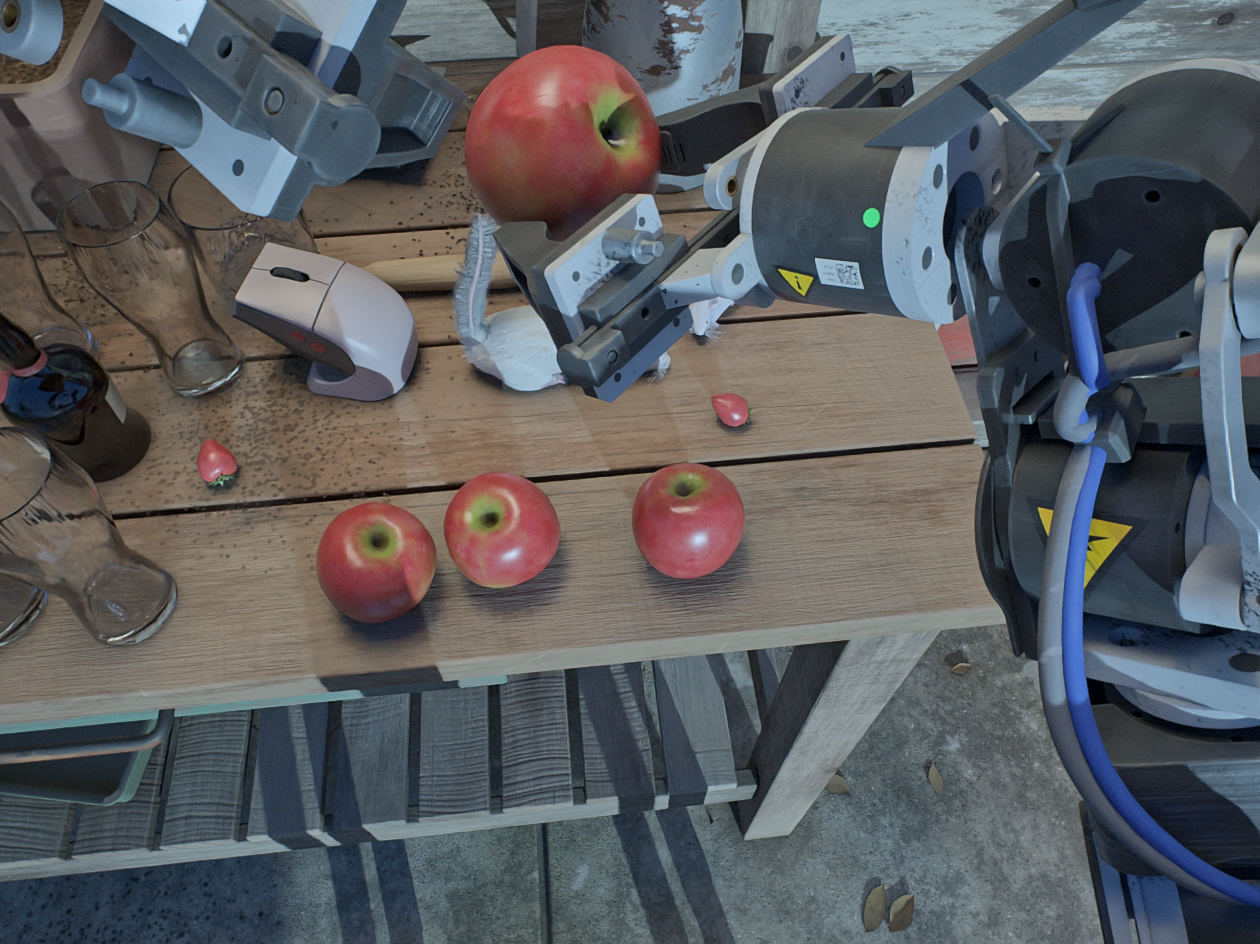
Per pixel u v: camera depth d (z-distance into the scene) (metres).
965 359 1.648
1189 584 0.205
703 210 0.754
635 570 0.564
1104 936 0.271
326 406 0.633
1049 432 0.240
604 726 1.111
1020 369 0.242
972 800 1.316
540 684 1.140
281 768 1.079
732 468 0.607
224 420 0.624
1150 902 0.267
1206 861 0.243
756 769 1.104
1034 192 0.198
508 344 0.608
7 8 0.151
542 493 0.533
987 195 0.243
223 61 0.140
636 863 1.265
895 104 0.310
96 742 0.586
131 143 0.726
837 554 0.572
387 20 0.149
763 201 0.246
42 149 0.653
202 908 1.228
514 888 1.246
